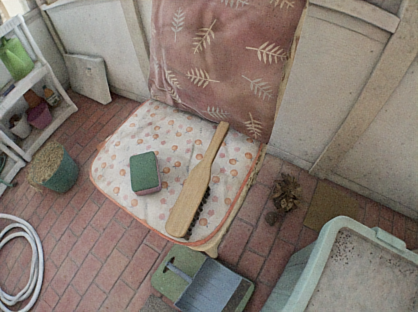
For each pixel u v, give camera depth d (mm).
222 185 442
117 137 528
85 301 652
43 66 951
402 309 296
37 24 1004
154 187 414
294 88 686
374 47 414
